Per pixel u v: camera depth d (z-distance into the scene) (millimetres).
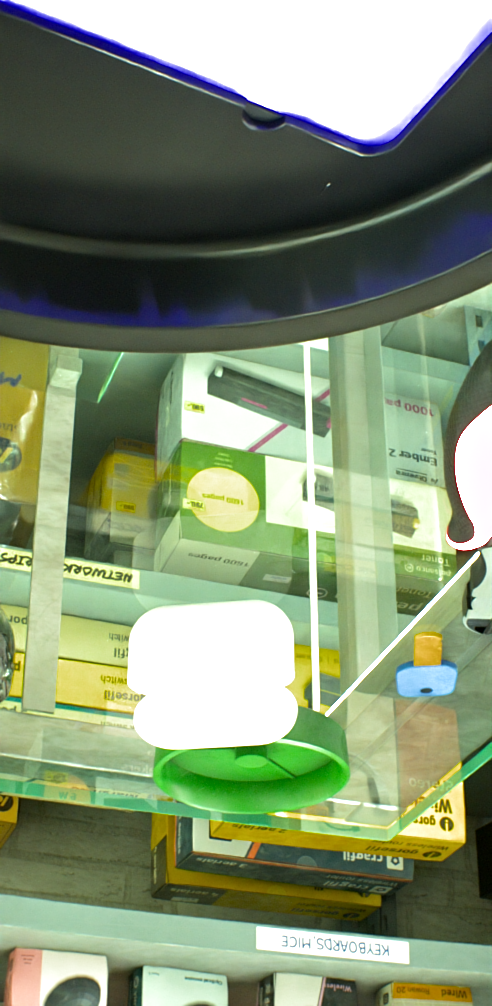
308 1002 1461
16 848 1867
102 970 1416
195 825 1634
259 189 298
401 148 289
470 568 575
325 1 264
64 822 1905
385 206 302
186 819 1655
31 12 266
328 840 1592
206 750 700
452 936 1994
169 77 275
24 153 290
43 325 302
